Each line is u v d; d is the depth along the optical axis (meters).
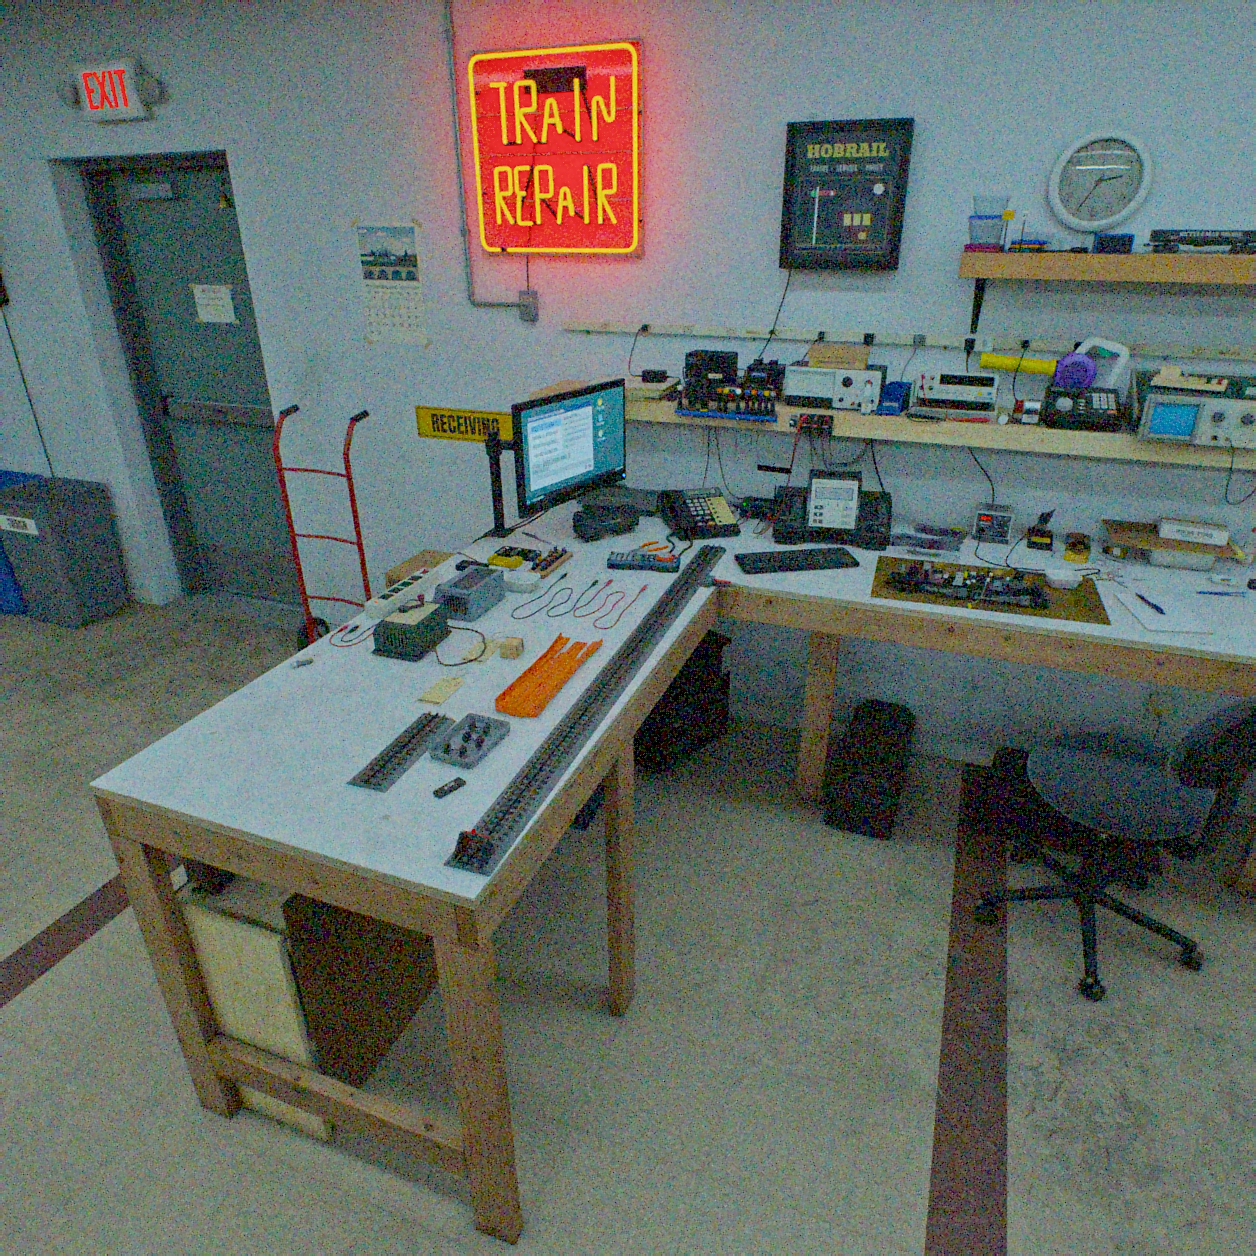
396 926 1.990
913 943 2.398
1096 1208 1.748
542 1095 1.987
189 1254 1.678
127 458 4.206
